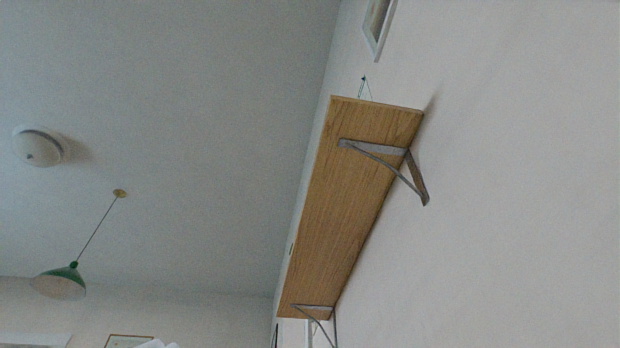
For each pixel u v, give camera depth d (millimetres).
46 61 2280
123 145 2741
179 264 3827
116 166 2881
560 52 366
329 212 861
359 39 1388
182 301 4061
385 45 1015
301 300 1144
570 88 347
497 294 409
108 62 2294
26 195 3077
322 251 967
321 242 940
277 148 2797
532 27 413
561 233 334
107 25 2139
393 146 726
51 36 2175
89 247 3589
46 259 3708
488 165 460
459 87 563
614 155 293
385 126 695
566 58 357
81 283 2322
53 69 2317
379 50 1043
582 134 326
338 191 813
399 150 731
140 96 2463
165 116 2576
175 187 3055
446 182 562
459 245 501
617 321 272
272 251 3711
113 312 3811
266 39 2218
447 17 641
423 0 769
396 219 749
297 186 3082
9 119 2562
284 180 3031
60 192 3063
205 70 2346
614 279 278
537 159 377
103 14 2097
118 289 4023
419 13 782
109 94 2447
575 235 319
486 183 459
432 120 643
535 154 381
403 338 636
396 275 707
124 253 3670
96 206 3190
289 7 2094
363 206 849
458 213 515
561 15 372
